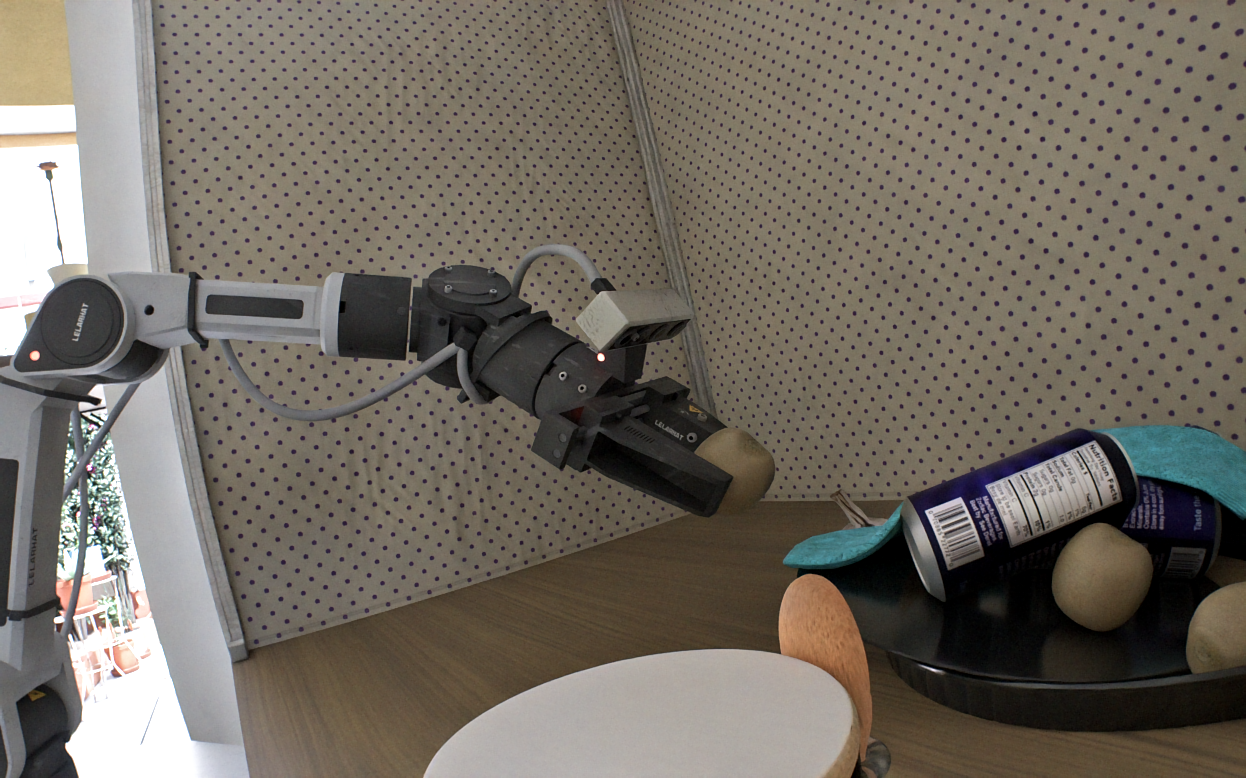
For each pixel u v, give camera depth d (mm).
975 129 612
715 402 1002
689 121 936
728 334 955
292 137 729
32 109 1531
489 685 463
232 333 423
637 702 133
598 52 985
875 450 787
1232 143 434
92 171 673
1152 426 392
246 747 399
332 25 763
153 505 685
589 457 392
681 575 662
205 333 422
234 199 688
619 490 923
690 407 462
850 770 98
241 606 652
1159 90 467
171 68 653
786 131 804
